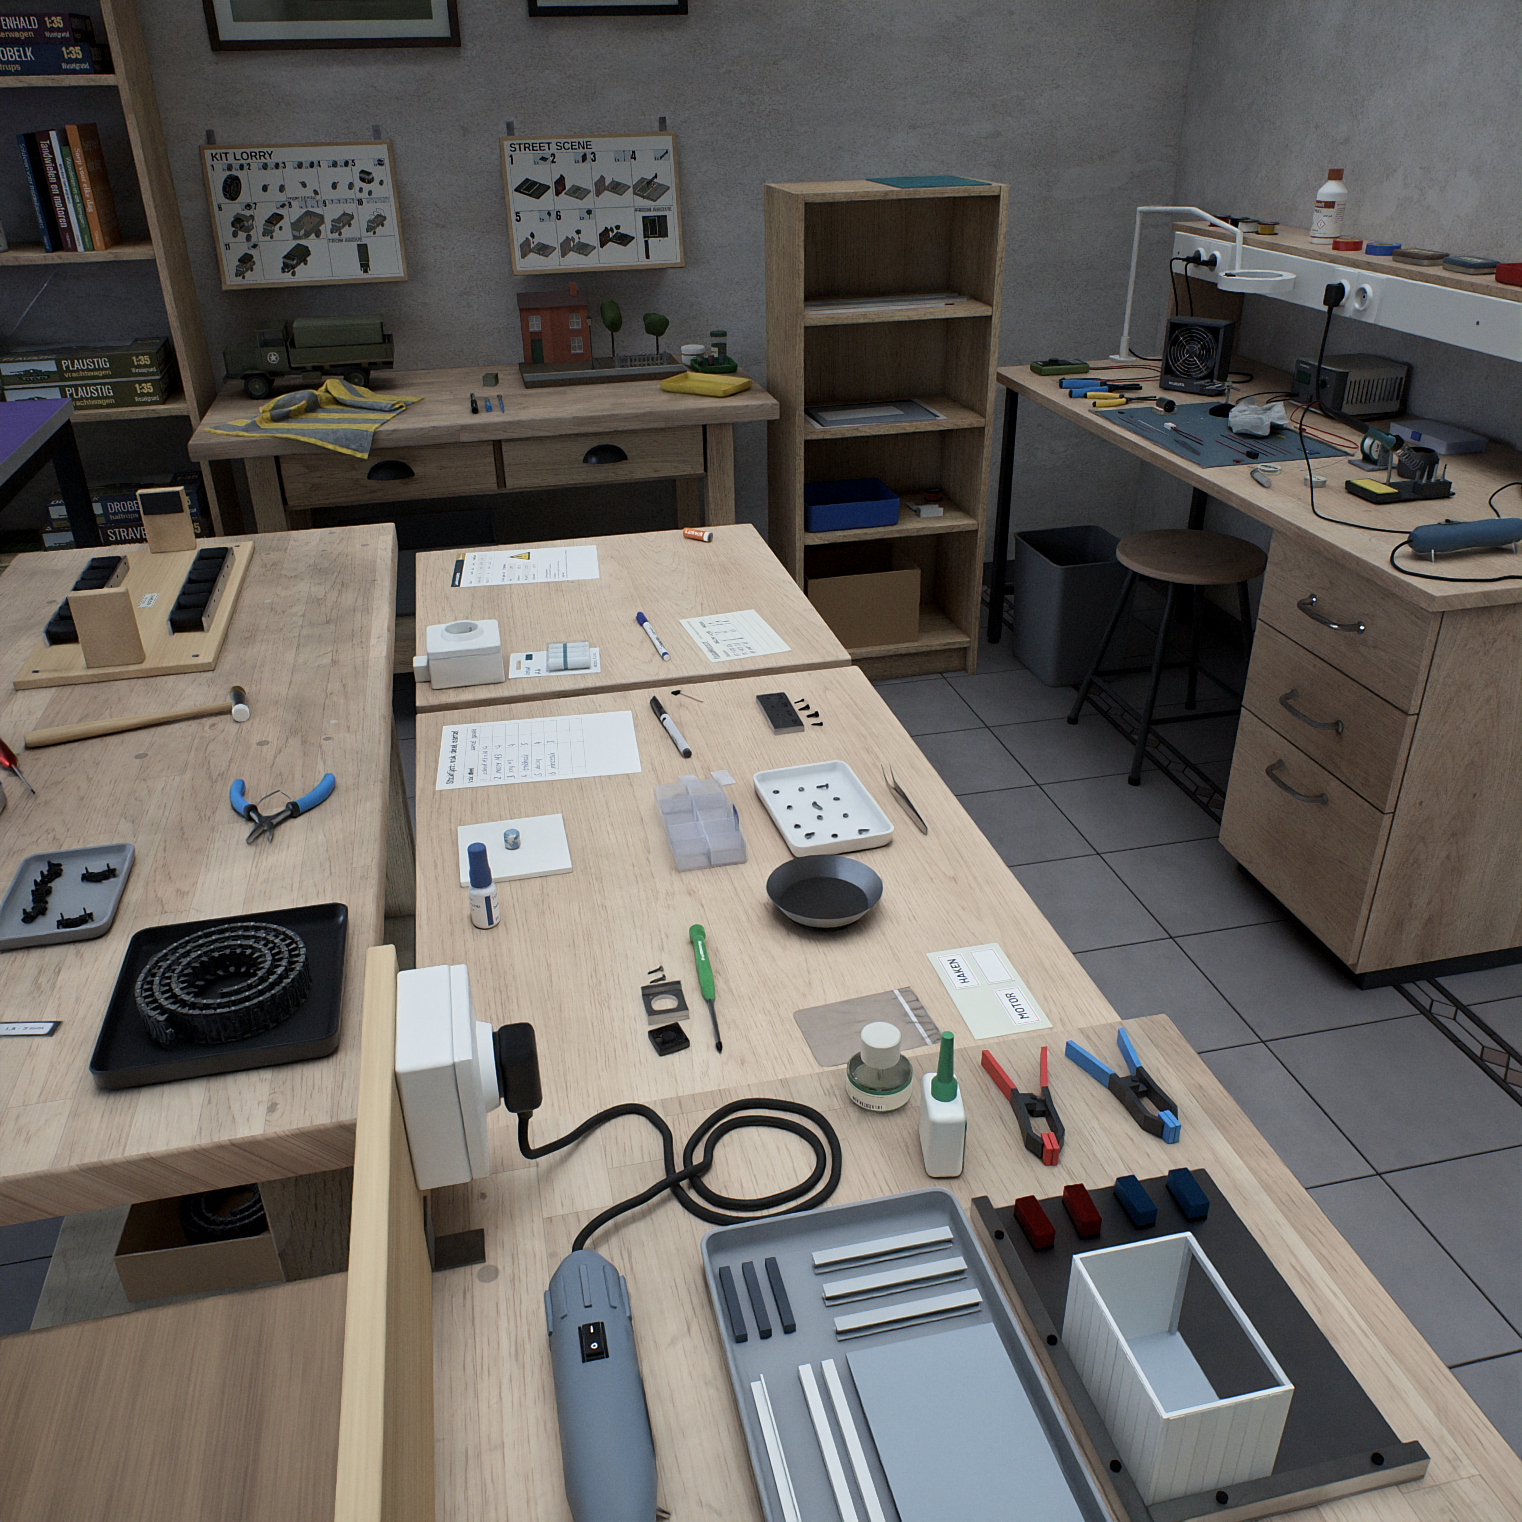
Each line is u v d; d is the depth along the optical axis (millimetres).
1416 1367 668
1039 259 3652
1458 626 1946
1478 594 1902
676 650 1636
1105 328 3786
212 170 3097
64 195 2830
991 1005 1008
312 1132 836
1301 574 2221
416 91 3134
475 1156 700
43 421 2578
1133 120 3536
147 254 2890
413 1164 695
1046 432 3892
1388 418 2803
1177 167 3620
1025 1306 688
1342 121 2950
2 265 2838
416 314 3359
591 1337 636
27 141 2783
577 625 1716
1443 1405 649
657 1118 829
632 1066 955
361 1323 521
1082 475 3983
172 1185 831
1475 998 2252
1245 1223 753
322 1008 937
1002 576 3573
